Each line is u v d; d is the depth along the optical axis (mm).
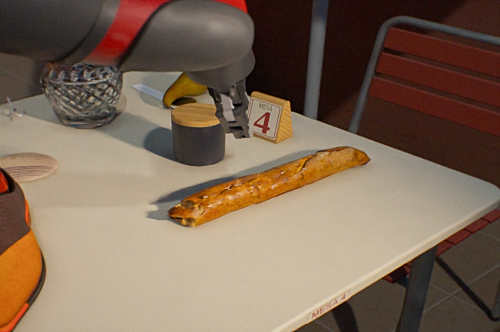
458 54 1501
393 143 2532
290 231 959
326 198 1038
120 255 904
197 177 1089
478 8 2057
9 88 3087
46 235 942
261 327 787
